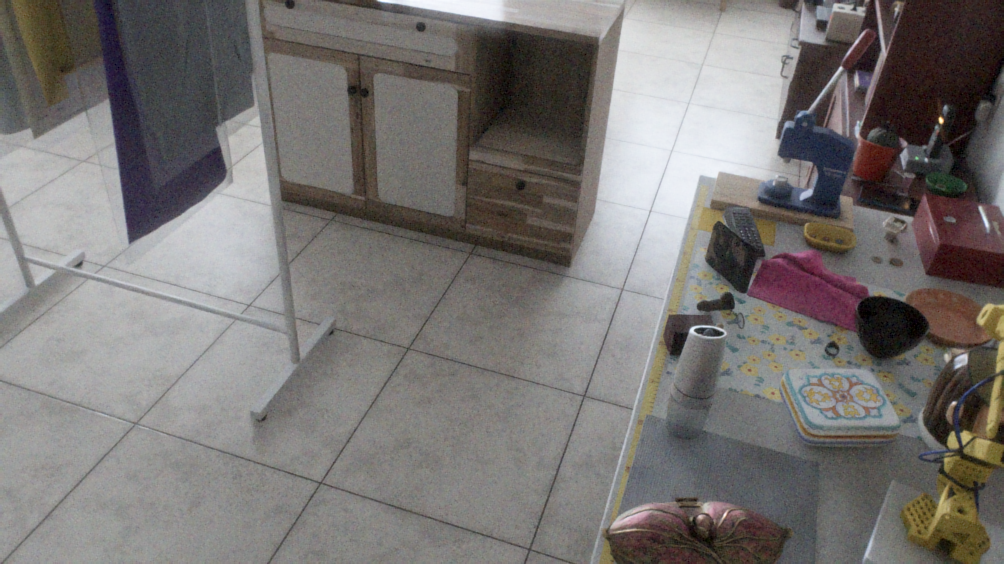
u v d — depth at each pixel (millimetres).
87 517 2014
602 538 1097
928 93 2294
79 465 2140
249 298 2735
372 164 2973
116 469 2136
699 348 1139
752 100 4283
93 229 3007
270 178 2051
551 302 2808
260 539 1991
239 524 2022
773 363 1401
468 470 2198
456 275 2903
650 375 1361
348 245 3015
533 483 2175
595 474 2211
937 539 1078
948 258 1611
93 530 1985
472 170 2853
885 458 1241
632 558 999
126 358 2472
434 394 2421
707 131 3955
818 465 1219
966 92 2262
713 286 1571
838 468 1220
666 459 1212
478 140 2860
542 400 2426
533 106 3086
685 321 1398
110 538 1970
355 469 2180
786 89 3745
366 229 3107
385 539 2010
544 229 2896
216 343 2547
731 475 1194
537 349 2608
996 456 964
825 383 1276
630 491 1160
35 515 2010
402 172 2955
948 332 1481
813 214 1772
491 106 2931
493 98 2932
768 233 1737
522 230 2928
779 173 3651
